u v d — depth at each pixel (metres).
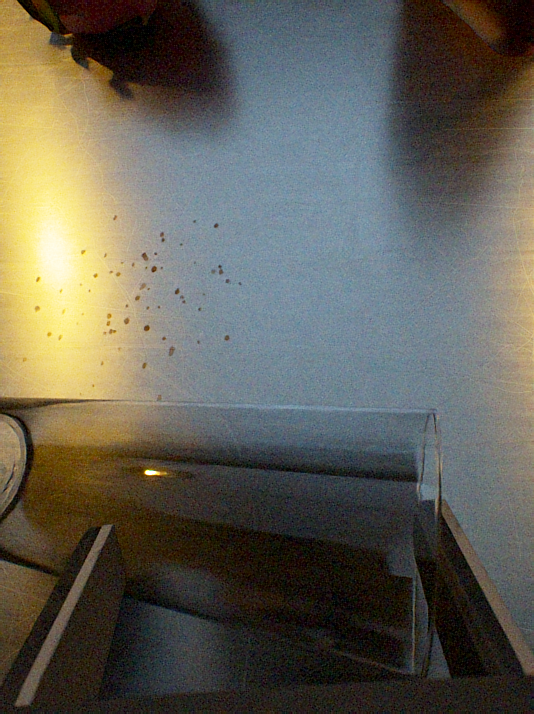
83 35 0.293
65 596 0.124
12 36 0.301
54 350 0.245
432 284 0.224
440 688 0.083
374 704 0.082
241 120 0.262
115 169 0.266
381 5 0.266
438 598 0.128
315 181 0.246
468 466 0.203
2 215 0.270
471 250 0.226
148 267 0.249
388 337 0.221
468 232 0.228
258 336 0.231
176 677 0.200
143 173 0.263
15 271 0.260
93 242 0.257
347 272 0.232
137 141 0.269
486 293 0.220
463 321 0.218
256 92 0.265
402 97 0.251
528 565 0.191
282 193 0.248
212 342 0.233
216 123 0.264
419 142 0.243
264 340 0.230
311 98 0.259
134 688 0.201
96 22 0.263
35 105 0.285
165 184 0.259
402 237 0.232
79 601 0.123
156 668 0.202
